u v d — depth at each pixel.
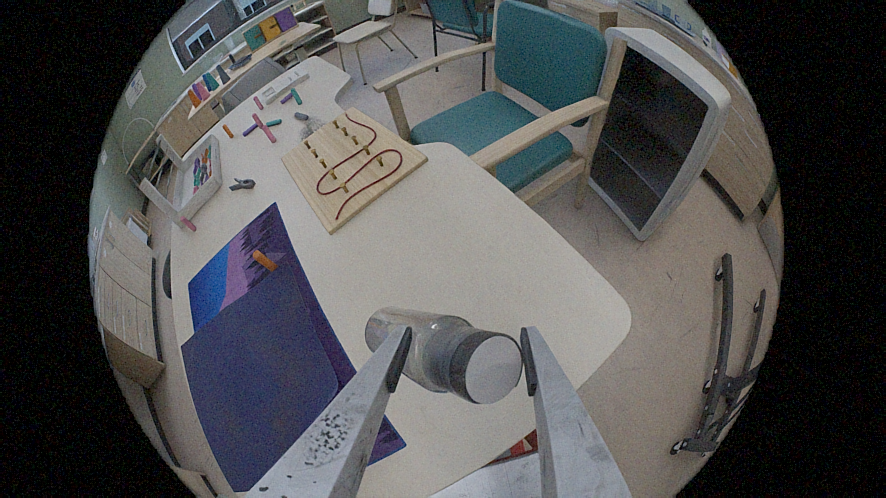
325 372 0.365
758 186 0.726
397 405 0.334
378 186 0.498
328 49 2.975
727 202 1.141
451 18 1.551
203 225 0.579
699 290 0.981
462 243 0.432
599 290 0.360
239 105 0.916
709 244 1.067
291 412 0.339
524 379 0.325
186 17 1.325
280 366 0.377
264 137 0.702
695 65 0.532
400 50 2.522
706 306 0.931
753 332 0.646
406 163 0.514
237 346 0.401
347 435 0.059
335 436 0.059
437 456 0.293
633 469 0.679
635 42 0.609
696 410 0.699
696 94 0.500
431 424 0.316
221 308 0.447
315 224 0.499
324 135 0.610
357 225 0.480
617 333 0.326
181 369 1.218
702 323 0.901
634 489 0.608
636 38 0.606
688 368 0.829
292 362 0.378
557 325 0.350
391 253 0.443
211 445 0.305
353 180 0.517
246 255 0.496
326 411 0.067
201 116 2.375
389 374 0.088
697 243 1.092
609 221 1.261
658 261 1.110
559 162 0.943
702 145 0.588
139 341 1.033
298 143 0.639
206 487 0.661
